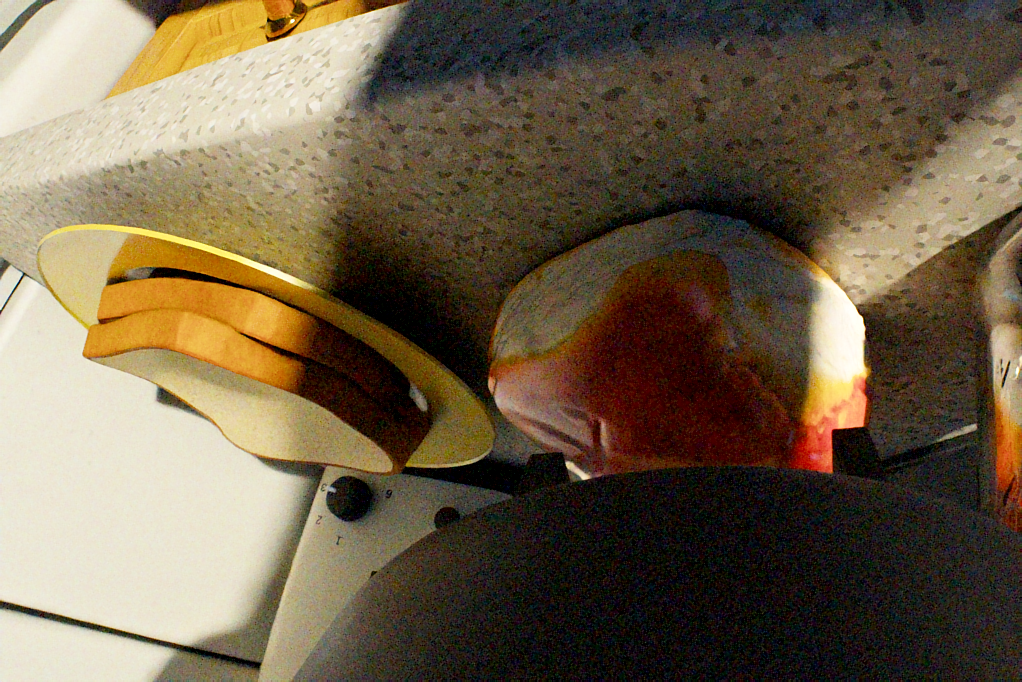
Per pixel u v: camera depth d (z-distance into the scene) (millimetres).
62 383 329
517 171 148
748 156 126
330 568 346
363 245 194
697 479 50
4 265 311
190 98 182
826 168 122
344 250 200
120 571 357
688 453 128
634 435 132
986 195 115
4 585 300
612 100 123
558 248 170
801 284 134
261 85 165
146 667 369
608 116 127
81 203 218
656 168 136
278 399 246
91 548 342
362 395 243
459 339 233
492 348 180
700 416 125
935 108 103
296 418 262
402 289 212
